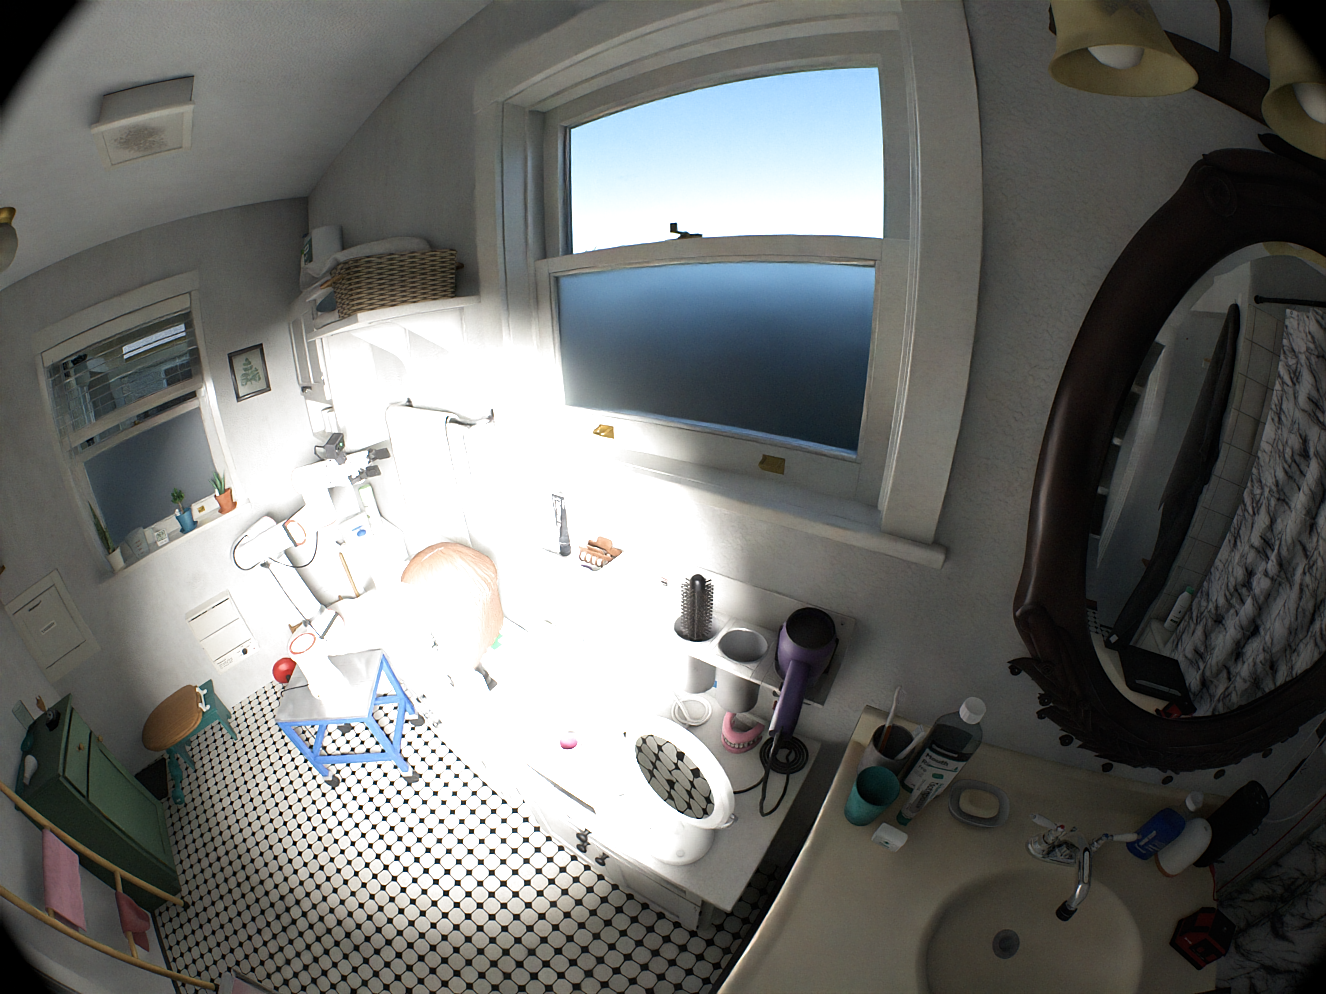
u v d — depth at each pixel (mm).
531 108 621
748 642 762
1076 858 346
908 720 659
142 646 988
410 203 853
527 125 645
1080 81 154
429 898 957
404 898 931
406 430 1085
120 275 612
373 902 881
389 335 1028
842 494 659
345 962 643
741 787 720
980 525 488
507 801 1271
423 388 1119
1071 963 266
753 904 1033
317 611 1231
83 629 677
